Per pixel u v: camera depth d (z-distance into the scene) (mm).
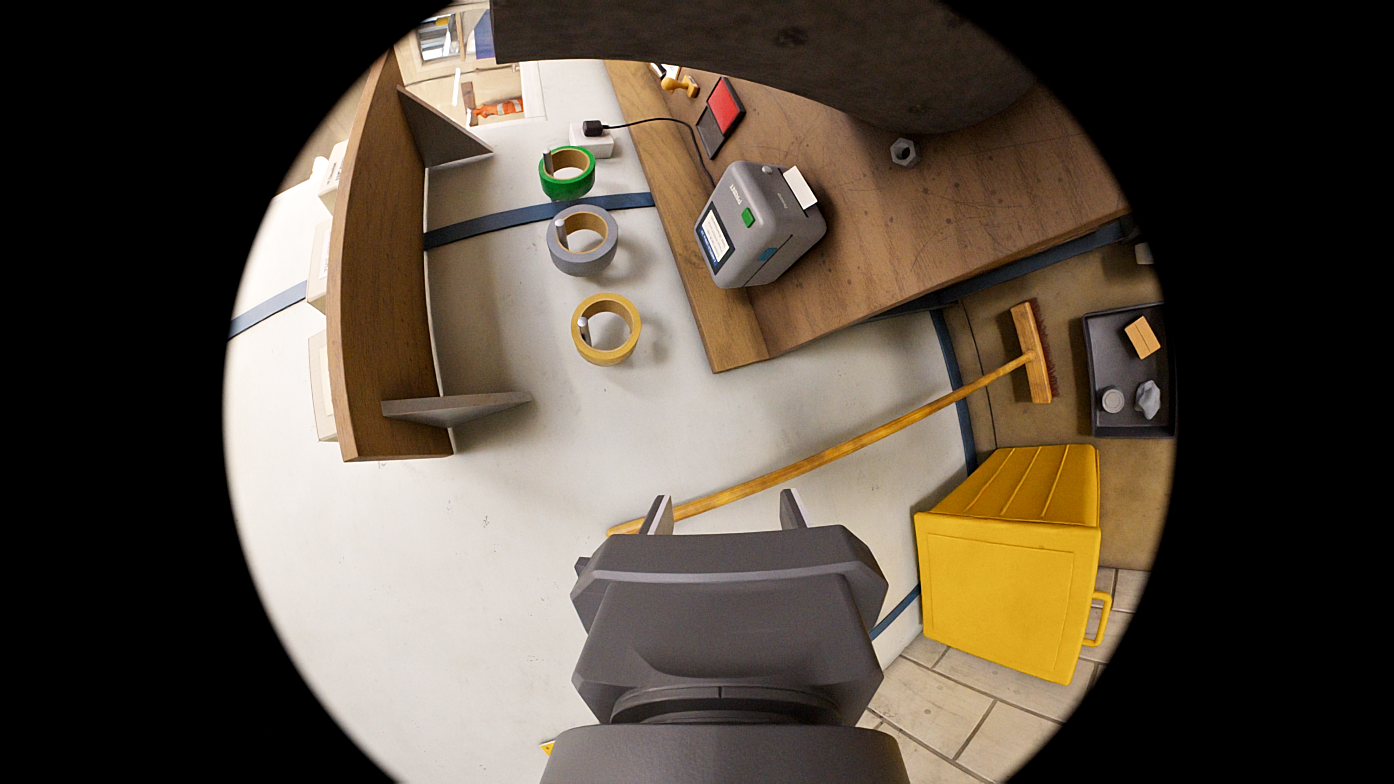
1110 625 363
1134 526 441
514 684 405
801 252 423
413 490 394
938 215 259
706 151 552
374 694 287
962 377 993
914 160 245
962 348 962
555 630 452
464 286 454
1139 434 410
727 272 444
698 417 591
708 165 578
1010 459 779
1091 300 500
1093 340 524
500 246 482
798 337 537
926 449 859
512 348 481
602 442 524
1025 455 749
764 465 632
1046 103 109
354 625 305
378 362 242
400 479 386
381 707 285
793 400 674
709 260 466
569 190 453
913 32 92
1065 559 362
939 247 274
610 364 471
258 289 260
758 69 155
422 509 396
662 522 160
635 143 577
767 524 622
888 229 321
